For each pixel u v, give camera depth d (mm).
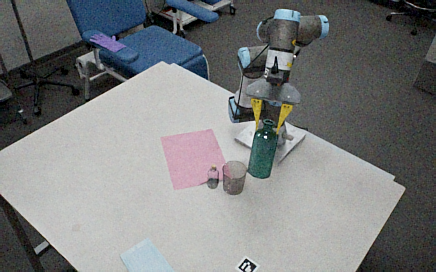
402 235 2239
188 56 2594
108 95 1753
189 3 2704
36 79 2988
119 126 1604
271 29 965
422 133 2898
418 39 3959
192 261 1175
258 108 997
